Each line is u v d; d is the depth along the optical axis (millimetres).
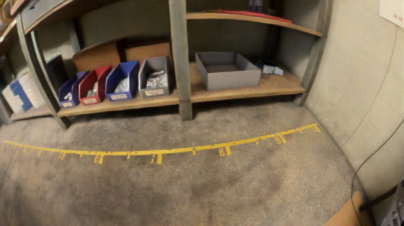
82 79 695
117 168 511
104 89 688
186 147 610
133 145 615
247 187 446
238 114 773
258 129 675
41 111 709
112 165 520
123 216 351
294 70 887
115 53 776
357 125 382
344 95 470
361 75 337
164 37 980
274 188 425
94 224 297
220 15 436
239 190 440
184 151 591
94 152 564
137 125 723
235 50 1114
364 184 258
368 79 295
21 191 231
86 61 758
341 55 445
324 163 455
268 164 513
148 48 799
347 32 356
